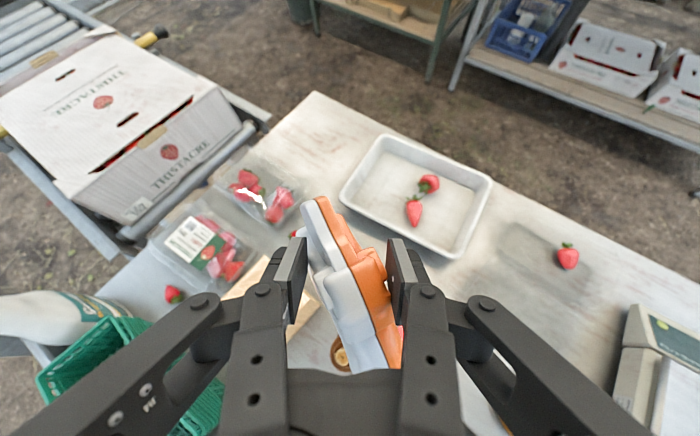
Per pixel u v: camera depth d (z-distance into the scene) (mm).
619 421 55
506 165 1602
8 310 320
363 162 550
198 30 2287
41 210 1556
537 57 1593
